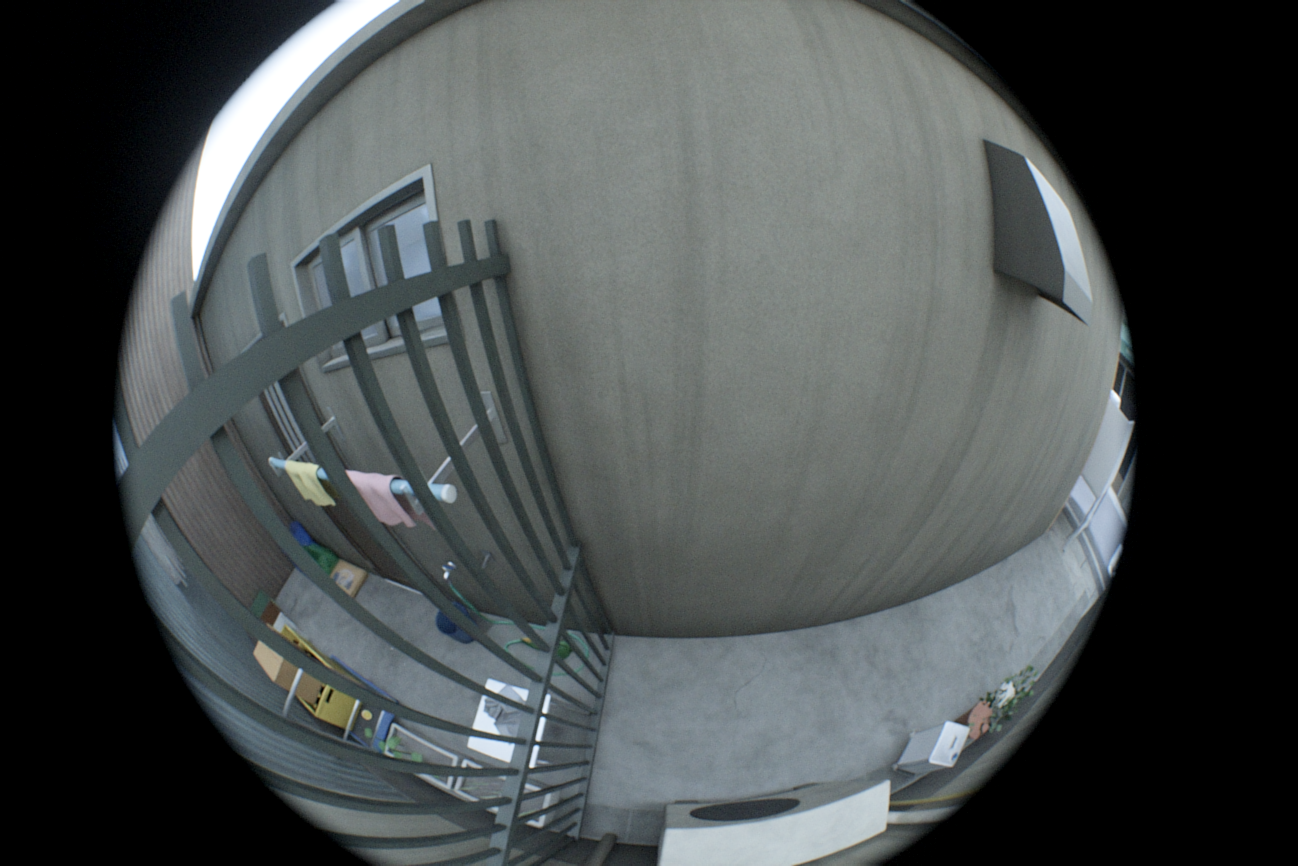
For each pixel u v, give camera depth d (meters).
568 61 0.320
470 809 0.199
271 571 1.448
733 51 0.272
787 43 0.224
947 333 0.499
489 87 0.350
